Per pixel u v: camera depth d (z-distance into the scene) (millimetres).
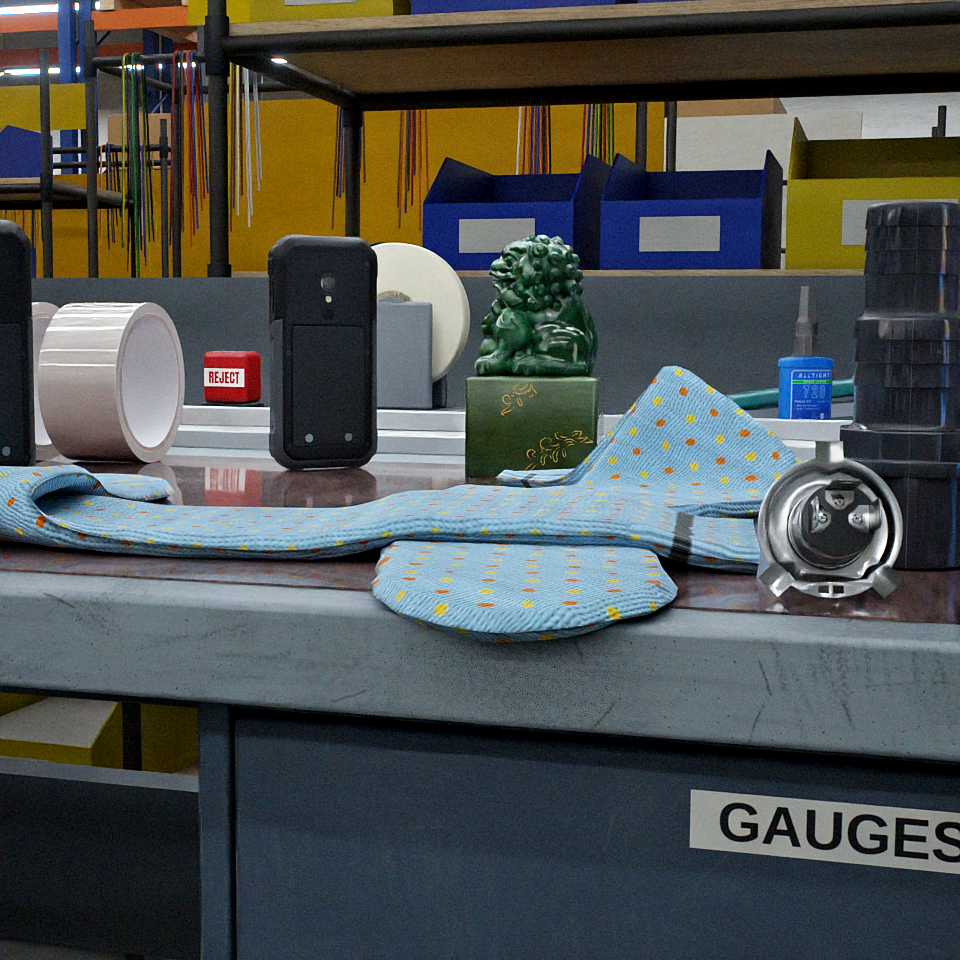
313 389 856
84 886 1609
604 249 2021
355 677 443
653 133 4200
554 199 2402
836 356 1352
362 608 443
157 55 4034
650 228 2001
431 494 584
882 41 2121
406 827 486
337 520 560
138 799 1571
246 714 501
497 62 2308
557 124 4269
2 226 745
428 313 1138
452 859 483
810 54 2224
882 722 403
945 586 480
